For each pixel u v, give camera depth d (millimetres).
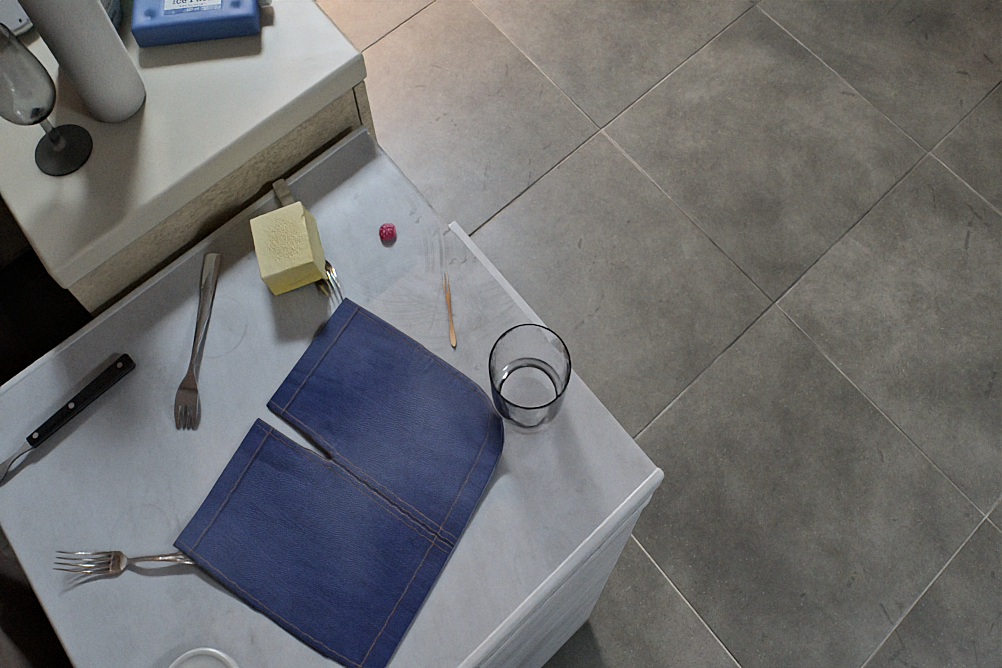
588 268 1953
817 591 1661
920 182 2047
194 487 863
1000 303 1915
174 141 939
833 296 1923
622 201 2027
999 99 2148
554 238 1986
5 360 1623
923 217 2007
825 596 1657
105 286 946
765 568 1679
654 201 2026
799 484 1747
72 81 894
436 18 2260
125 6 1019
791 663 1608
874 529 1710
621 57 2205
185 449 879
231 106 958
